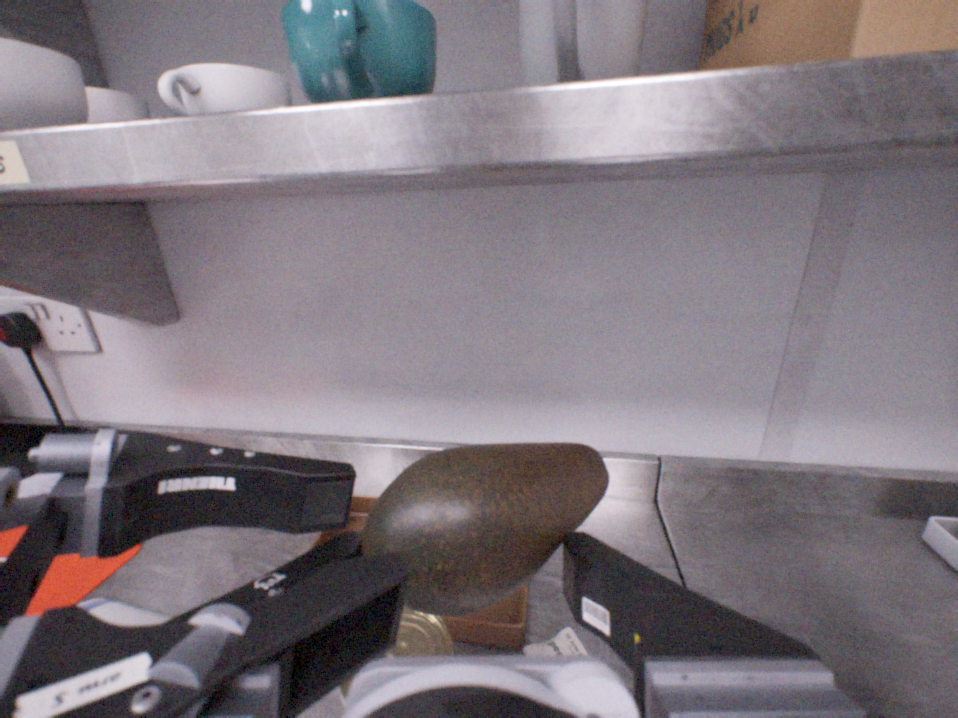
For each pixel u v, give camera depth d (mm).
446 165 203
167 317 574
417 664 75
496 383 551
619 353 509
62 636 79
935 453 490
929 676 342
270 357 595
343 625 118
